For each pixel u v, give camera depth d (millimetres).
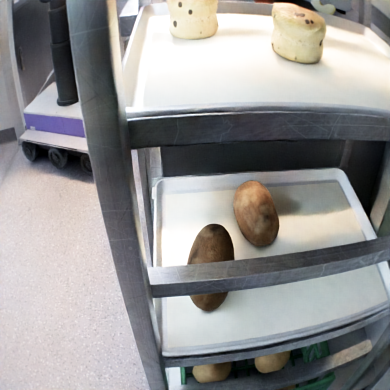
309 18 301
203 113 207
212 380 770
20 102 1850
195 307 472
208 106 210
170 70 300
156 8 456
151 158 629
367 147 760
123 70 259
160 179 657
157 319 447
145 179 763
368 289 472
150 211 821
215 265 338
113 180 198
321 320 445
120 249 233
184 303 477
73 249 1358
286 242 555
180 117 206
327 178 674
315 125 217
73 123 1619
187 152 729
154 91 268
